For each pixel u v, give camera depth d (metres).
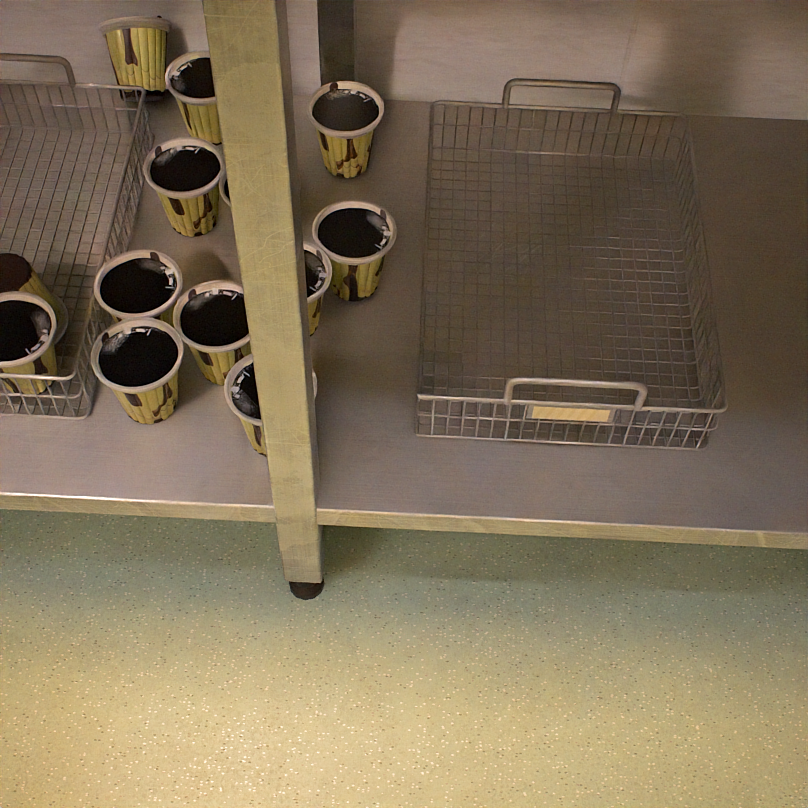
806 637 1.235
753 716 1.185
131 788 1.129
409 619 1.235
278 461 1.006
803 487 1.107
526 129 1.316
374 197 1.306
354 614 1.237
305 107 1.386
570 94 1.443
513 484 1.101
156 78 1.343
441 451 1.119
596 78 1.421
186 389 1.153
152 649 1.209
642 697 1.193
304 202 1.299
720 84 1.420
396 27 1.372
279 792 1.130
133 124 1.363
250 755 1.150
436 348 1.189
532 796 1.134
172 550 1.274
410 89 1.448
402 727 1.169
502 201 1.305
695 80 1.417
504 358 1.179
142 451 1.111
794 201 1.319
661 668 1.211
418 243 1.269
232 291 1.124
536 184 1.322
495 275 1.246
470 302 1.224
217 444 1.118
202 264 1.245
